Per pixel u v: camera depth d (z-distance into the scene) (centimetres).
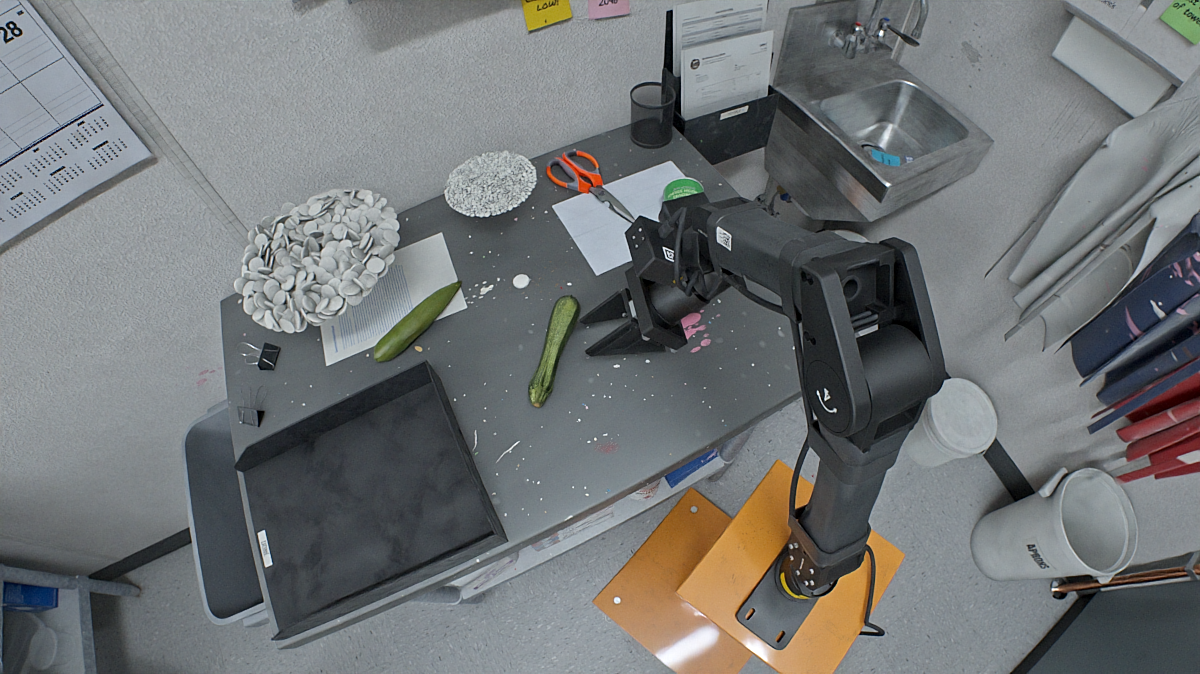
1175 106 60.4
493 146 87.9
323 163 72.8
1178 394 78.7
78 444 83.2
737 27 88.2
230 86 55.3
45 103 41.0
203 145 59.0
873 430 32.7
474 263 79.9
